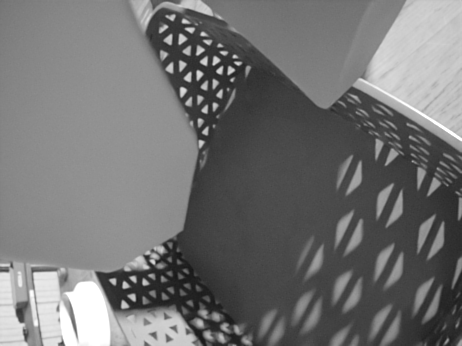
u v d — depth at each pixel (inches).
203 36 9.45
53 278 89.99
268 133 10.34
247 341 9.91
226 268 11.03
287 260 9.40
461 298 5.11
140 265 10.84
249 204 10.61
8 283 76.36
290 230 9.44
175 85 10.02
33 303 66.61
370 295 7.49
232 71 11.32
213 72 10.83
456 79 6.49
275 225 9.83
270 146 10.24
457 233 6.06
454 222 6.15
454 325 4.67
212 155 12.02
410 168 7.12
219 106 11.69
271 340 9.44
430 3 6.98
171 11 8.22
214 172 11.87
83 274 20.34
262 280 9.94
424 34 7.15
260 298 9.92
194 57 10.06
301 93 9.43
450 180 5.54
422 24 7.18
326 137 8.90
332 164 8.70
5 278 76.00
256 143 10.65
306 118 9.41
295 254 9.23
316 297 8.59
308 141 9.30
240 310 10.42
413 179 7.04
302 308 8.85
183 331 9.10
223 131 11.74
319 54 2.05
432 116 6.96
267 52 2.78
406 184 7.16
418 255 6.73
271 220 9.95
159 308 9.48
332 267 8.37
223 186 11.49
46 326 80.52
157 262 11.47
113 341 16.84
